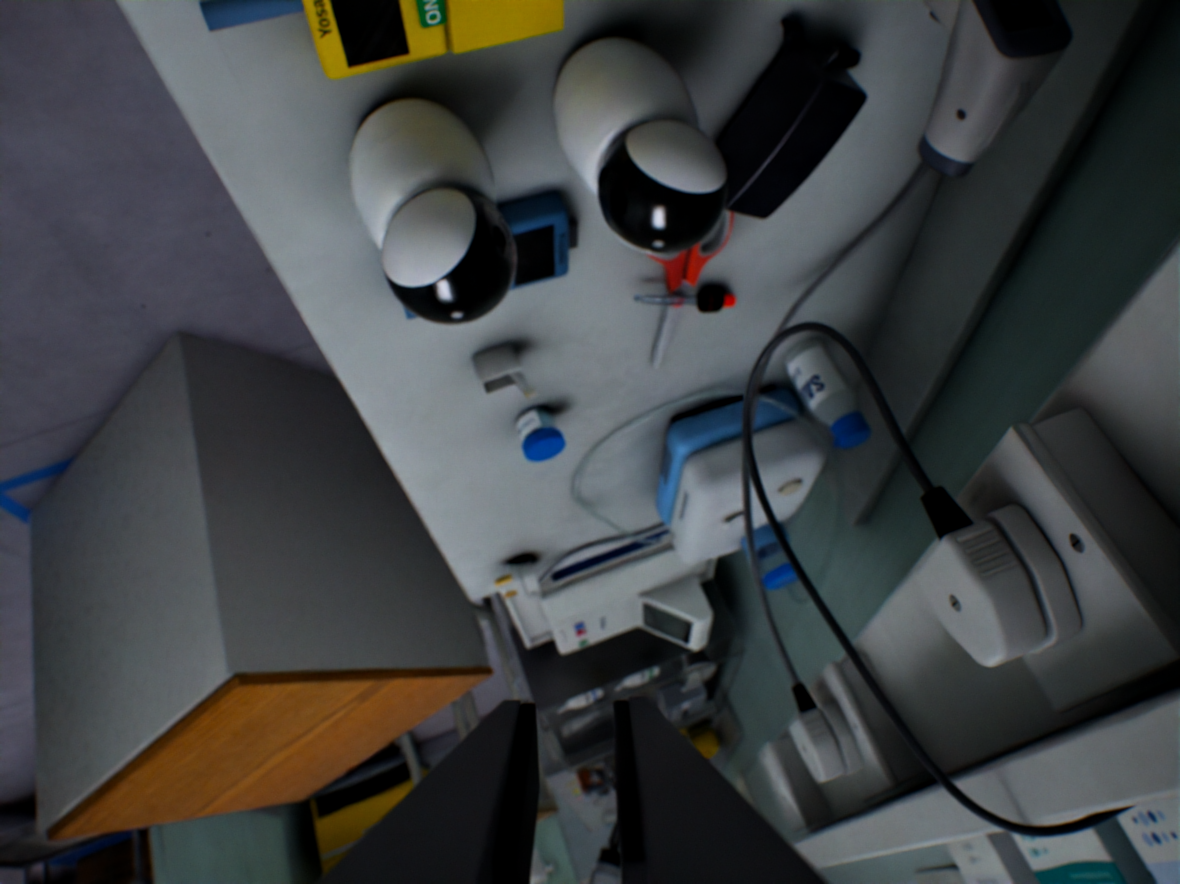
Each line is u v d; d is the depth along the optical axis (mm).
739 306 753
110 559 1750
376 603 1724
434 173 421
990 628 277
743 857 69
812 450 850
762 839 71
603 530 1076
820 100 501
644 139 421
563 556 1091
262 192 479
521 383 664
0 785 3474
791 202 656
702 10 482
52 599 1899
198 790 1797
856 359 342
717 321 761
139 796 1690
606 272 647
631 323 716
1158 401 253
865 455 1018
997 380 750
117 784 1590
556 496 945
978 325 749
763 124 528
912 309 807
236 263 1665
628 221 430
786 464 844
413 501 840
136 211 1491
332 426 1940
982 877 737
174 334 1762
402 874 68
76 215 1456
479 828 75
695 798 79
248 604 1498
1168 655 245
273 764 1832
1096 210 578
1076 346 641
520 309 648
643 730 96
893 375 886
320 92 441
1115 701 323
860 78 571
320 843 4562
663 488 955
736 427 864
